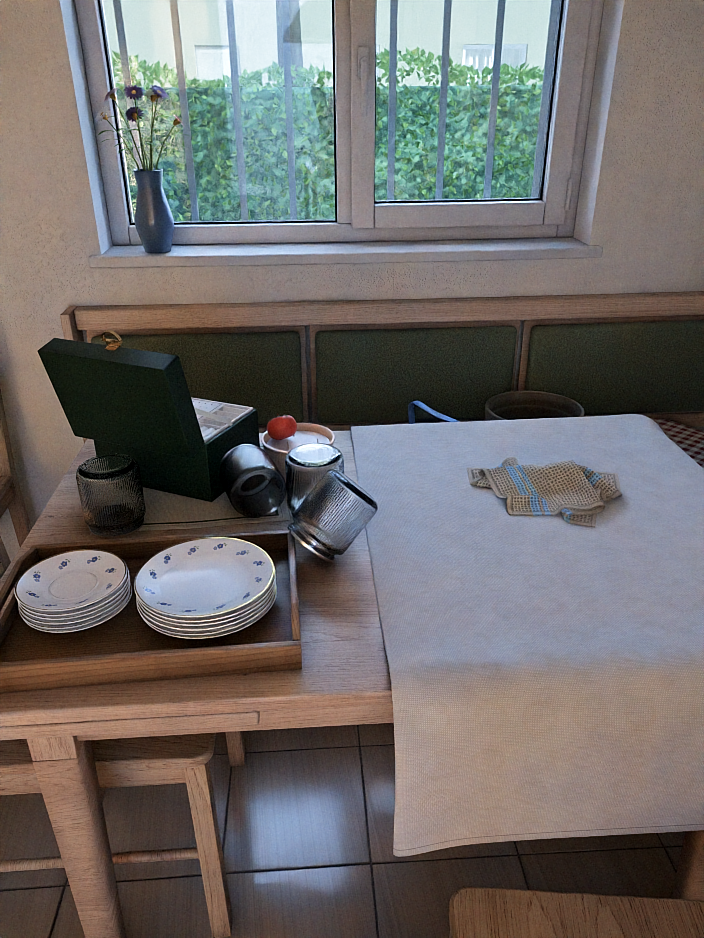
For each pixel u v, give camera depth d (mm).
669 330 2064
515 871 1507
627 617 1030
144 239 1942
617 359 2092
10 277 1963
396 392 2093
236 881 1492
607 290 2081
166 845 1564
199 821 1262
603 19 1892
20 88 1773
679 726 912
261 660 930
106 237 2009
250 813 1630
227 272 1992
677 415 2220
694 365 2116
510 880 1490
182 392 1189
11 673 900
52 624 978
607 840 1569
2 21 1713
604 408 2158
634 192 1968
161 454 1330
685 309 2059
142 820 1618
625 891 1471
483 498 1335
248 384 2054
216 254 1948
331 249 2002
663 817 983
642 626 1011
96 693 910
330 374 2057
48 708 889
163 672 923
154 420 1221
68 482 1407
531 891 993
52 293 1988
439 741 897
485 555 1170
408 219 2060
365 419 2125
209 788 1241
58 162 1848
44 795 1045
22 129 1811
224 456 1323
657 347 2084
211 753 1213
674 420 2227
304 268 2000
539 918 961
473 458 1481
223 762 1754
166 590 1012
